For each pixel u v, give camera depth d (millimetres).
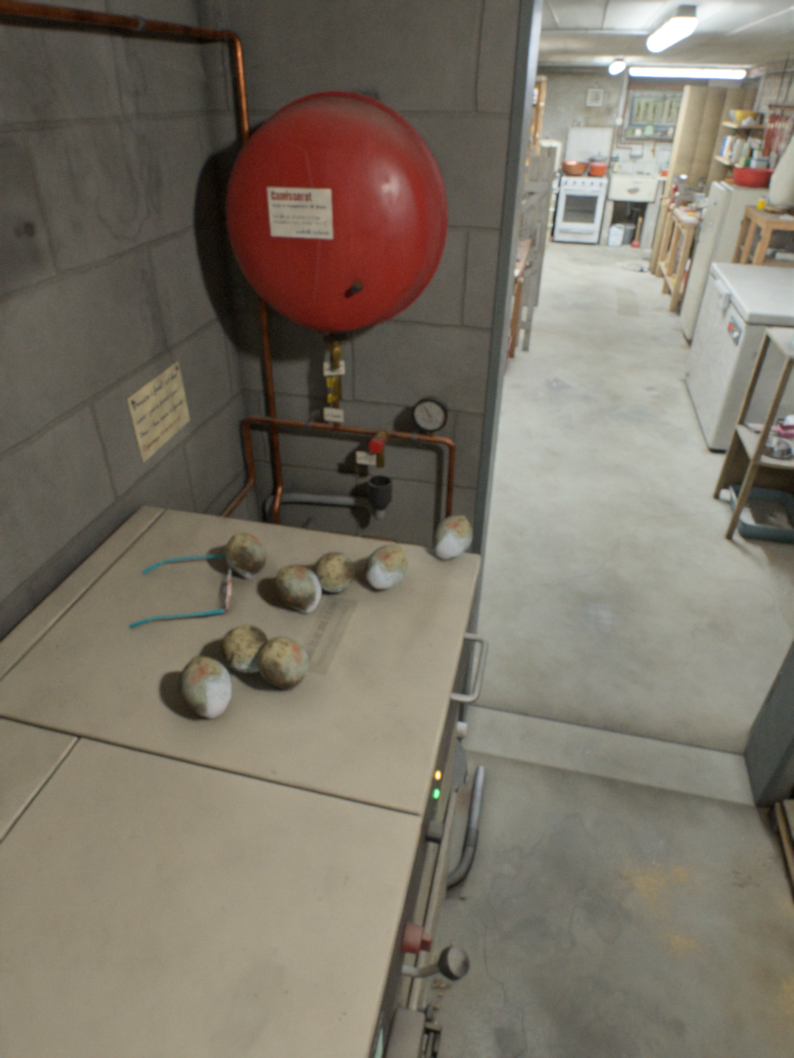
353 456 1682
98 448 1137
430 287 1403
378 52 1189
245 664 849
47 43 891
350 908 633
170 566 1084
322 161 1036
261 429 1704
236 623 970
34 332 954
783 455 2989
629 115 8846
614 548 3164
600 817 1994
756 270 4340
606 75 8628
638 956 1666
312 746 790
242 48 1217
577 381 4953
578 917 1748
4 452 932
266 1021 552
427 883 1169
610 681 2456
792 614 2769
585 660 2546
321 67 1224
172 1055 531
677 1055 1485
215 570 1075
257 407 1671
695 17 2502
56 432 1030
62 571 1091
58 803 723
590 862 1876
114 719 821
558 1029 1532
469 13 1125
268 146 1060
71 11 850
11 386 927
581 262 8369
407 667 899
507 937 1707
